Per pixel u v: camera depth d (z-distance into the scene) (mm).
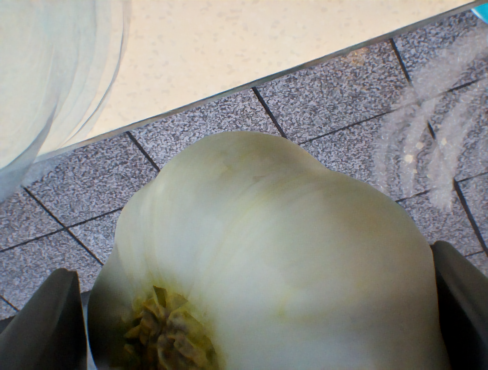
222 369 94
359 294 88
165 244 98
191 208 97
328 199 91
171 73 315
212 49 308
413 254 93
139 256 104
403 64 1313
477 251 1651
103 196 1486
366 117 1385
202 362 95
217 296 93
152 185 105
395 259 90
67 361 105
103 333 109
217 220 95
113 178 1455
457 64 1316
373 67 1311
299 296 88
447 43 1286
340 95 1348
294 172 96
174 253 98
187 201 97
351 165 1463
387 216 93
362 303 88
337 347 88
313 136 1409
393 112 1381
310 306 88
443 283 104
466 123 1406
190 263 97
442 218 1575
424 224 1585
